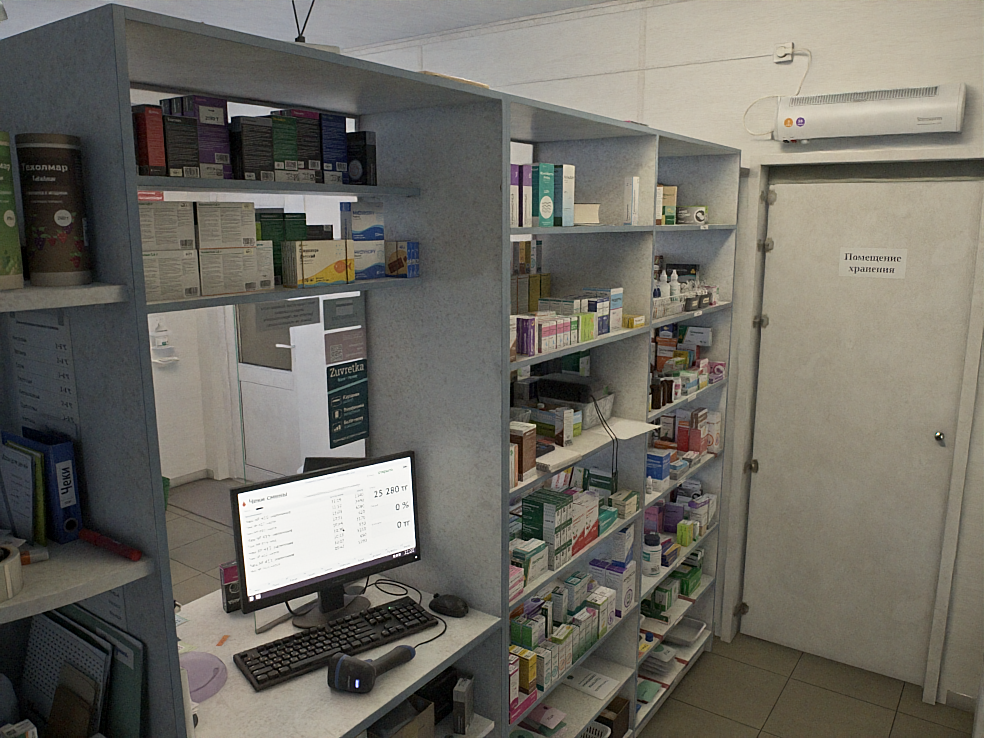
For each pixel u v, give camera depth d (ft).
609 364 8.061
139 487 3.454
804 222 9.812
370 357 6.356
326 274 5.144
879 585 9.964
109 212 3.243
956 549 9.183
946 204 8.867
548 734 7.228
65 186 3.132
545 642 6.918
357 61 4.116
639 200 7.583
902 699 9.632
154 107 4.092
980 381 8.770
